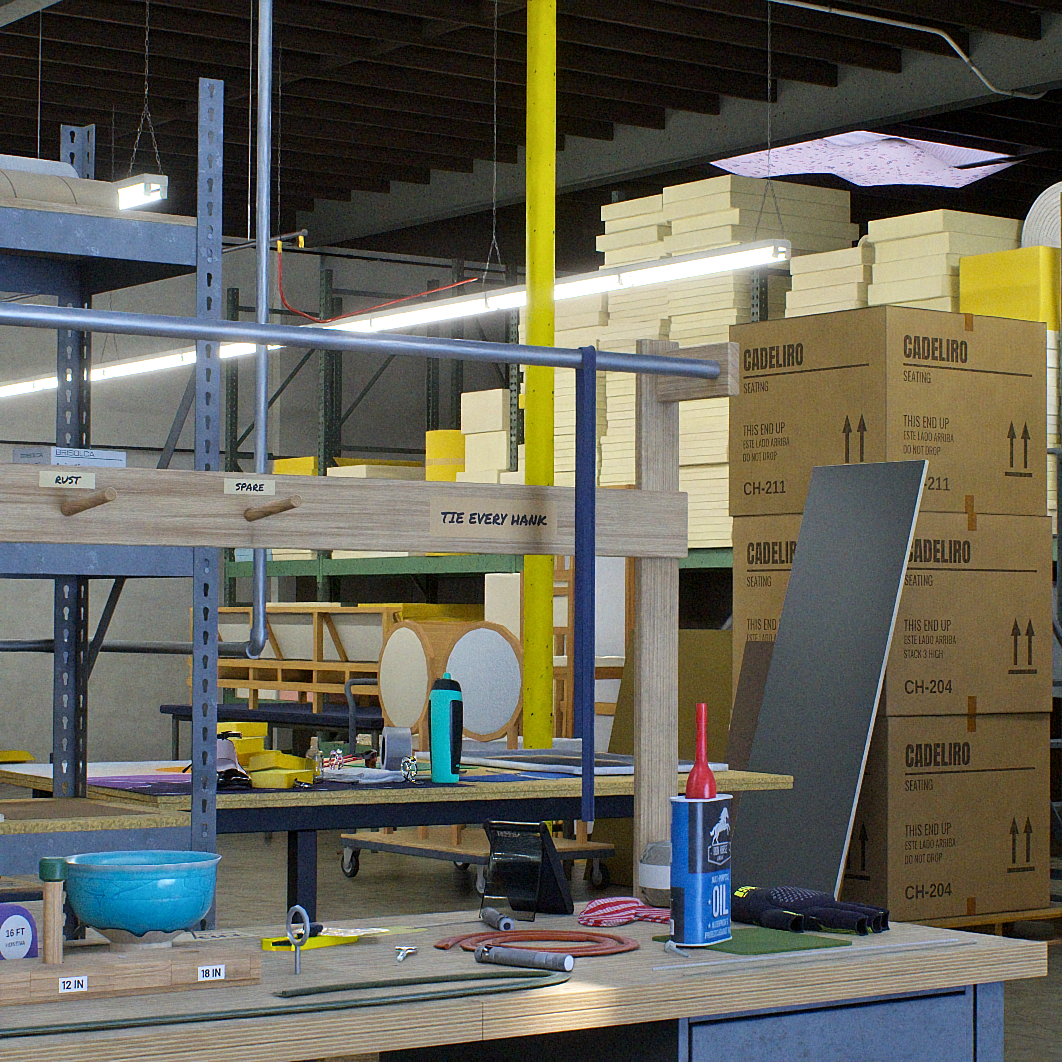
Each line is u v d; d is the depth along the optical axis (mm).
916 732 9931
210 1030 2333
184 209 22307
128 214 4051
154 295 22171
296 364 22857
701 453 16088
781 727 9852
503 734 11920
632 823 12347
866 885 9909
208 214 4178
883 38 15899
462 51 16270
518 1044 2936
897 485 9771
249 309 21244
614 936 2981
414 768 6186
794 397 10308
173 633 22202
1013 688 10238
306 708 15348
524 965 2755
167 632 22168
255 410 4122
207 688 4110
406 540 3229
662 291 16584
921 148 20648
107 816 4070
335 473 19744
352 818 5729
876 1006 2871
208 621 4114
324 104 18514
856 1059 2851
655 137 18892
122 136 19592
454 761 5672
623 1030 2783
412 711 12424
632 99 17843
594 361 3257
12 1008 2442
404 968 2745
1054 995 8757
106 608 4438
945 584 10033
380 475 19475
